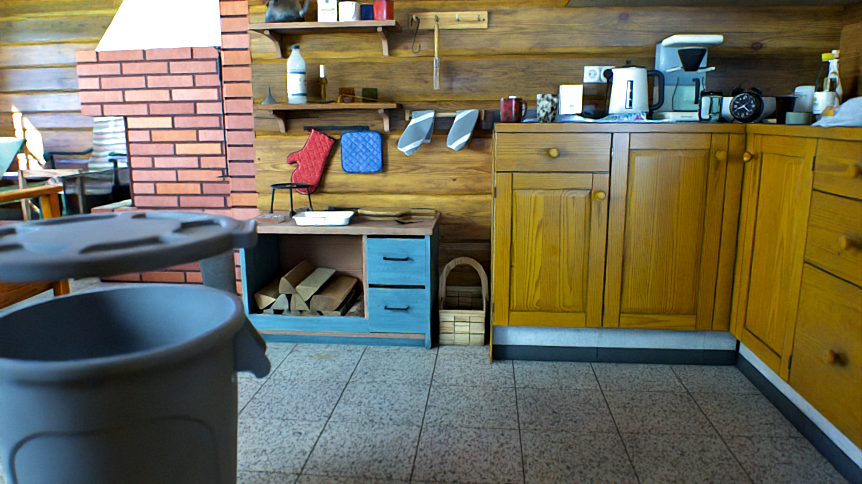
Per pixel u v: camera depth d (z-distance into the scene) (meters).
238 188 2.963
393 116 2.825
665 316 2.274
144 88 3.364
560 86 2.664
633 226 2.222
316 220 2.508
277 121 2.880
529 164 2.210
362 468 1.686
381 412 2.010
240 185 2.959
